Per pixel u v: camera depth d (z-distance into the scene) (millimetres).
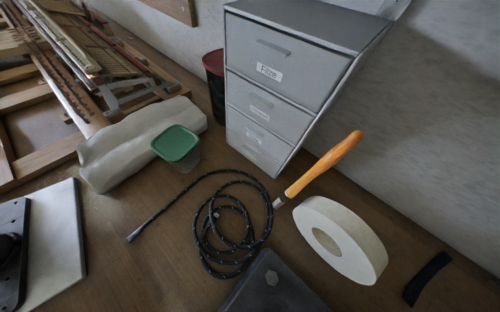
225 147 413
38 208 296
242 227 308
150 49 684
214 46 434
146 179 352
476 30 159
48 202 303
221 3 338
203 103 506
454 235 297
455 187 250
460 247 303
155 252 277
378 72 230
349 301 255
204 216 315
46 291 234
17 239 255
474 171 223
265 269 228
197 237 279
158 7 471
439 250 305
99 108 427
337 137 342
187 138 320
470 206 252
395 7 177
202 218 313
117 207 315
